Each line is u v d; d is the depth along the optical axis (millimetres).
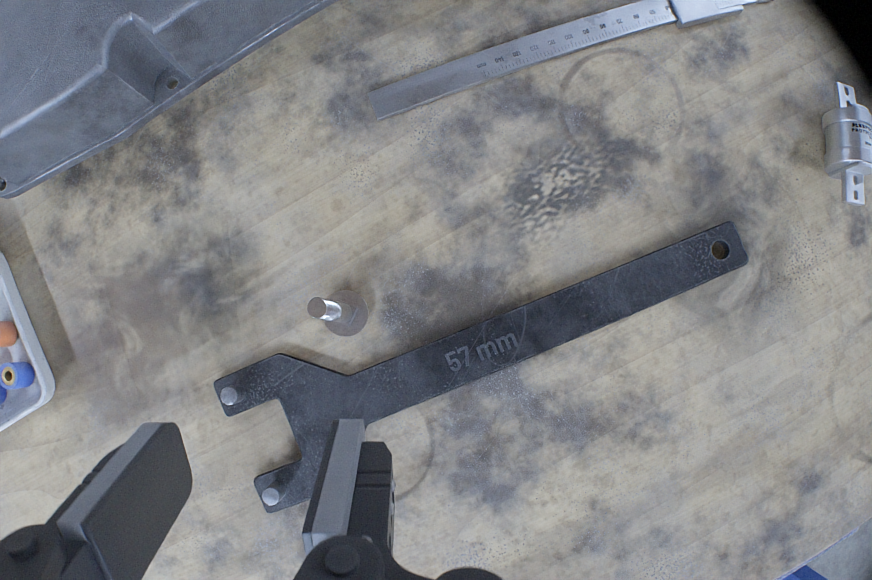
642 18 229
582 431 245
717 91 230
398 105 246
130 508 93
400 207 252
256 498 266
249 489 267
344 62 252
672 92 233
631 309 235
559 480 247
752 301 232
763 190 230
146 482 100
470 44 244
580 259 242
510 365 244
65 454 280
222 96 261
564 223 242
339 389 254
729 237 228
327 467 92
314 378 255
